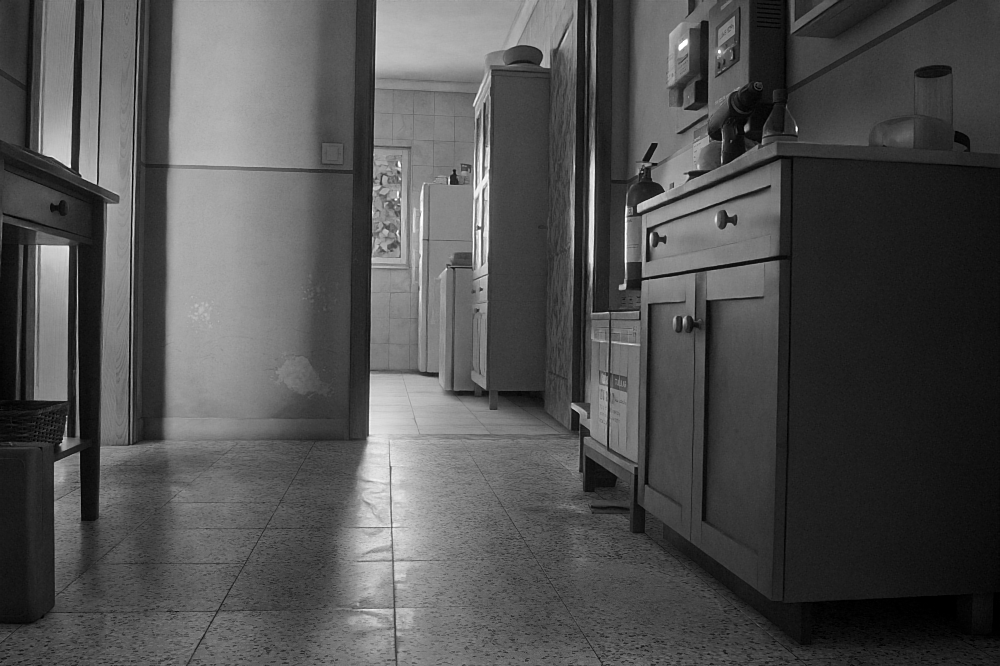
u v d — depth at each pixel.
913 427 1.352
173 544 1.899
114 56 3.306
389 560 1.812
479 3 6.403
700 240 1.683
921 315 1.352
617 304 3.766
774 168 1.342
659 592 1.622
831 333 1.332
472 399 5.601
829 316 1.331
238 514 2.207
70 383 3.285
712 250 1.599
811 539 1.331
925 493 1.356
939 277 1.355
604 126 3.737
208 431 3.535
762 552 1.363
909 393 1.350
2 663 1.213
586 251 3.876
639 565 1.804
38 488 1.389
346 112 3.607
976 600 1.392
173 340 3.524
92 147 3.290
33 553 1.377
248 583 1.632
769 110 2.239
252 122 3.557
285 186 3.577
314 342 3.599
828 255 1.330
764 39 2.235
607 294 3.746
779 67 2.241
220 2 3.534
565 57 4.314
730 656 1.306
